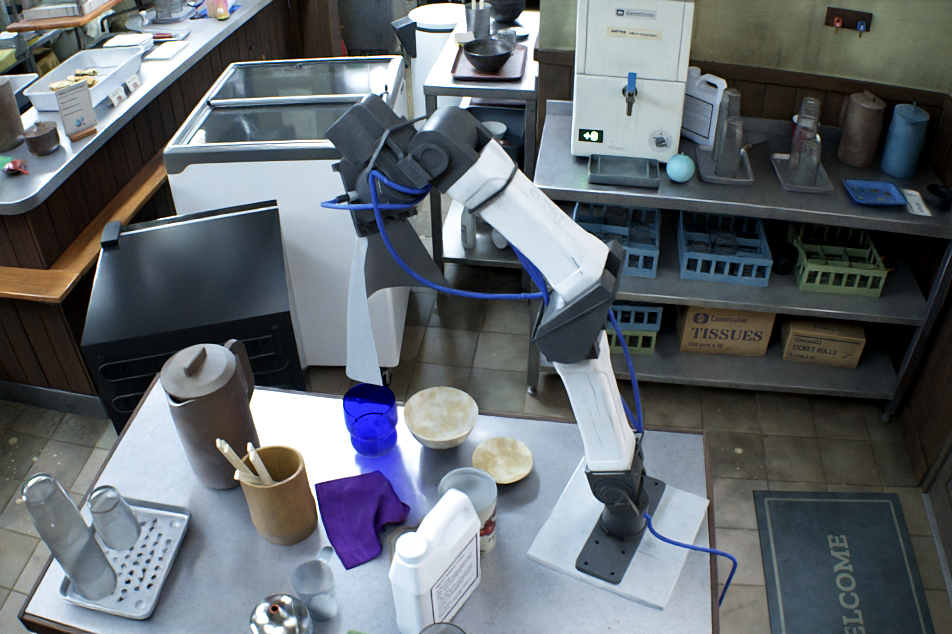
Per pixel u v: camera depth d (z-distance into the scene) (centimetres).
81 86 209.6
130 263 185.7
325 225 229.4
